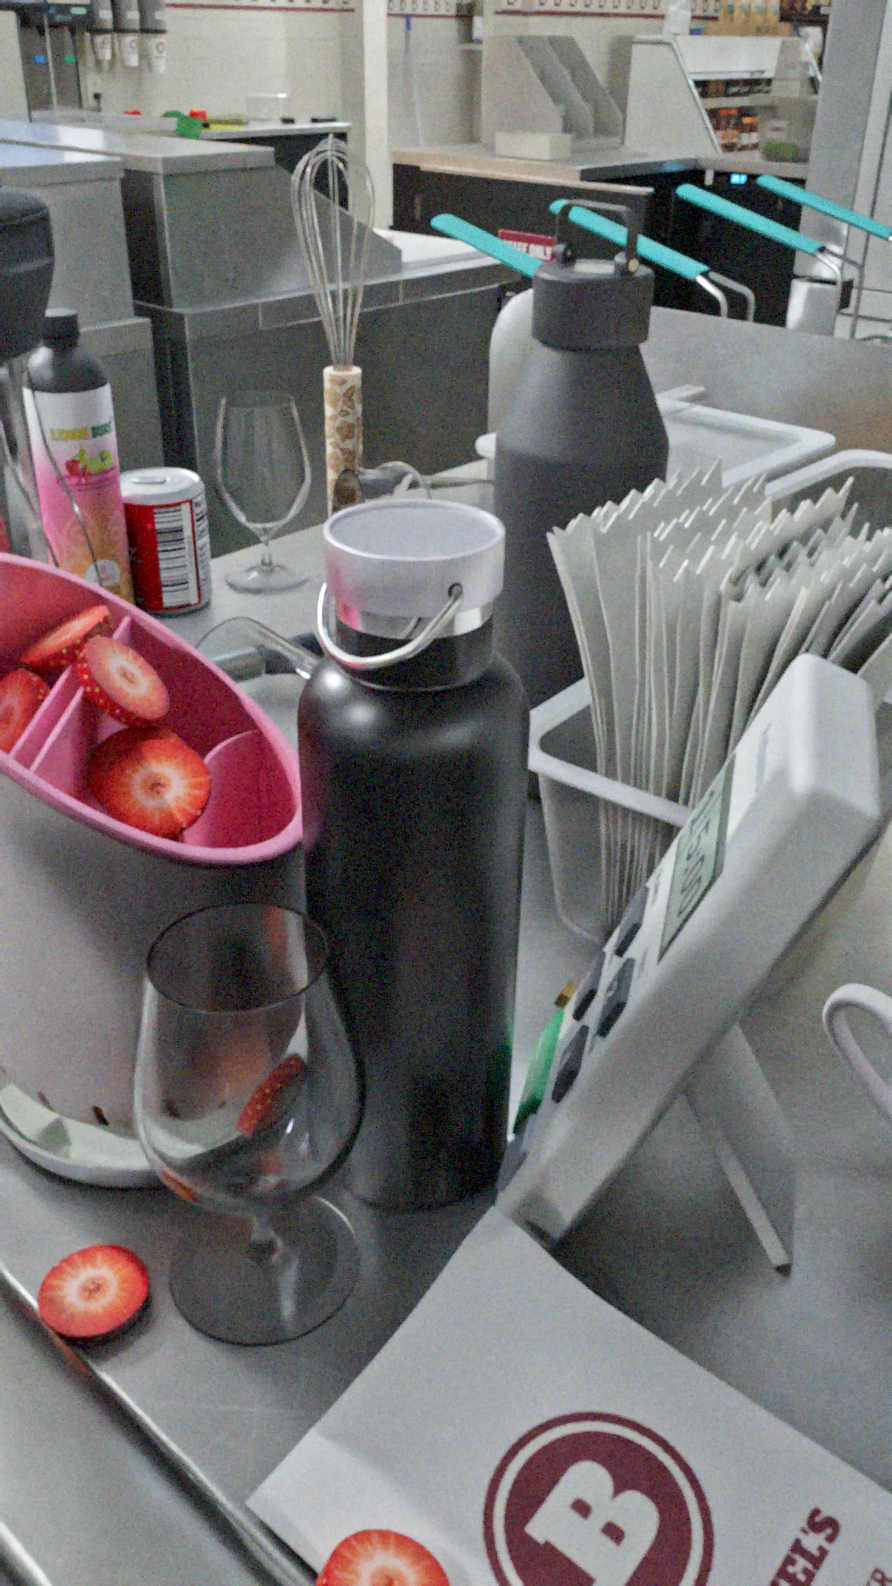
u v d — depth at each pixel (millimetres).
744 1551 347
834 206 1469
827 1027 483
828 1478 361
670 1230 455
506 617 666
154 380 1823
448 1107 437
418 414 2255
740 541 515
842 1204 467
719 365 904
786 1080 521
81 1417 359
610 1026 402
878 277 1631
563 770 536
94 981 416
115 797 426
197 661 492
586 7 5742
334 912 404
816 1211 464
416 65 8483
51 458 735
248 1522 364
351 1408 385
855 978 578
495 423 1060
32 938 410
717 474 593
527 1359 395
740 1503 357
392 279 2096
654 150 4467
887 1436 390
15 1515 335
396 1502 362
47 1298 418
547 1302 409
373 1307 426
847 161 1603
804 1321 424
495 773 378
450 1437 376
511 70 4282
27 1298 427
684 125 5862
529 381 618
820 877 342
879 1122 502
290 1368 406
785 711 382
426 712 365
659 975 377
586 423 604
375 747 366
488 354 2337
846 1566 343
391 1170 451
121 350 1766
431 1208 462
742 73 6088
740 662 508
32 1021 432
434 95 8691
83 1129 477
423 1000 410
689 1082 392
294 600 946
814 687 383
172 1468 350
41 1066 442
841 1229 457
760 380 888
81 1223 454
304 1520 359
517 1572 345
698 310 4521
